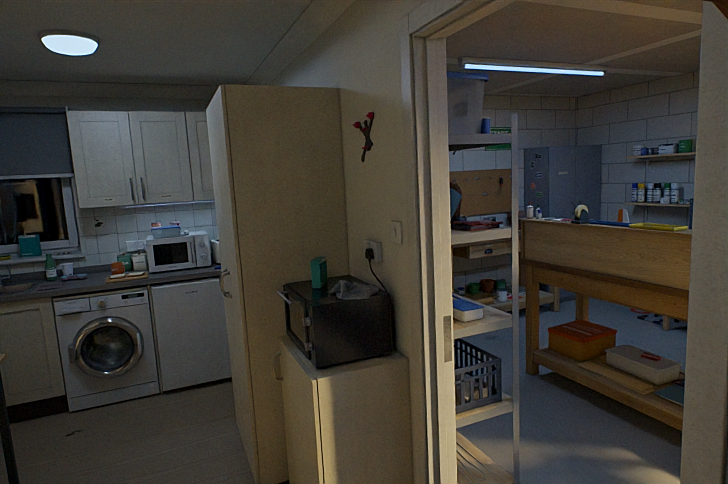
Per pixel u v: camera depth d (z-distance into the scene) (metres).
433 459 1.776
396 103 1.708
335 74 2.237
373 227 2.012
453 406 1.797
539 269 3.354
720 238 0.742
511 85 4.613
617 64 3.897
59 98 3.550
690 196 4.536
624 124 5.094
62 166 3.590
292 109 2.133
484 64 3.490
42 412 3.287
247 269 2.129
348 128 2.156
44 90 3.497
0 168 3.436
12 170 3.466
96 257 3.766
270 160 2.117
